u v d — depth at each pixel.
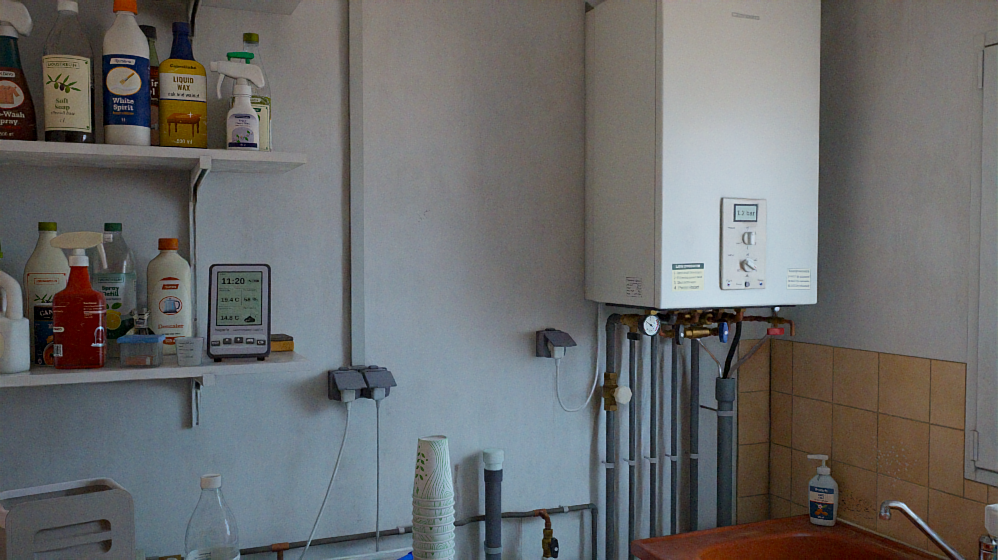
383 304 2.051
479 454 2.163
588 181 2.229
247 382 1.933
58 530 1.464
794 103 2.062
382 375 1.988
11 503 1.554
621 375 2.318
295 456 1.982
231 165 1.728
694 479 2.365
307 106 1.964
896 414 2.102
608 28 2.118
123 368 1.582
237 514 1.935
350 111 1.988
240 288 1.711
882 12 2.130
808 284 2.098
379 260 2.043
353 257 2.003
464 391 2.141
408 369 2.081
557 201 2.224
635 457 2.345
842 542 2.148
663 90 1.916
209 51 1.877
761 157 2.029
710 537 2.147
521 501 2.214
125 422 1.837
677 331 2.030
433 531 1.595
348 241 2.012
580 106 2.240
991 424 1.859
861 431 2.202
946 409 1.974
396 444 2.076
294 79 1.950
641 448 2.352
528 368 2.208
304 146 1.965
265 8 1.870
